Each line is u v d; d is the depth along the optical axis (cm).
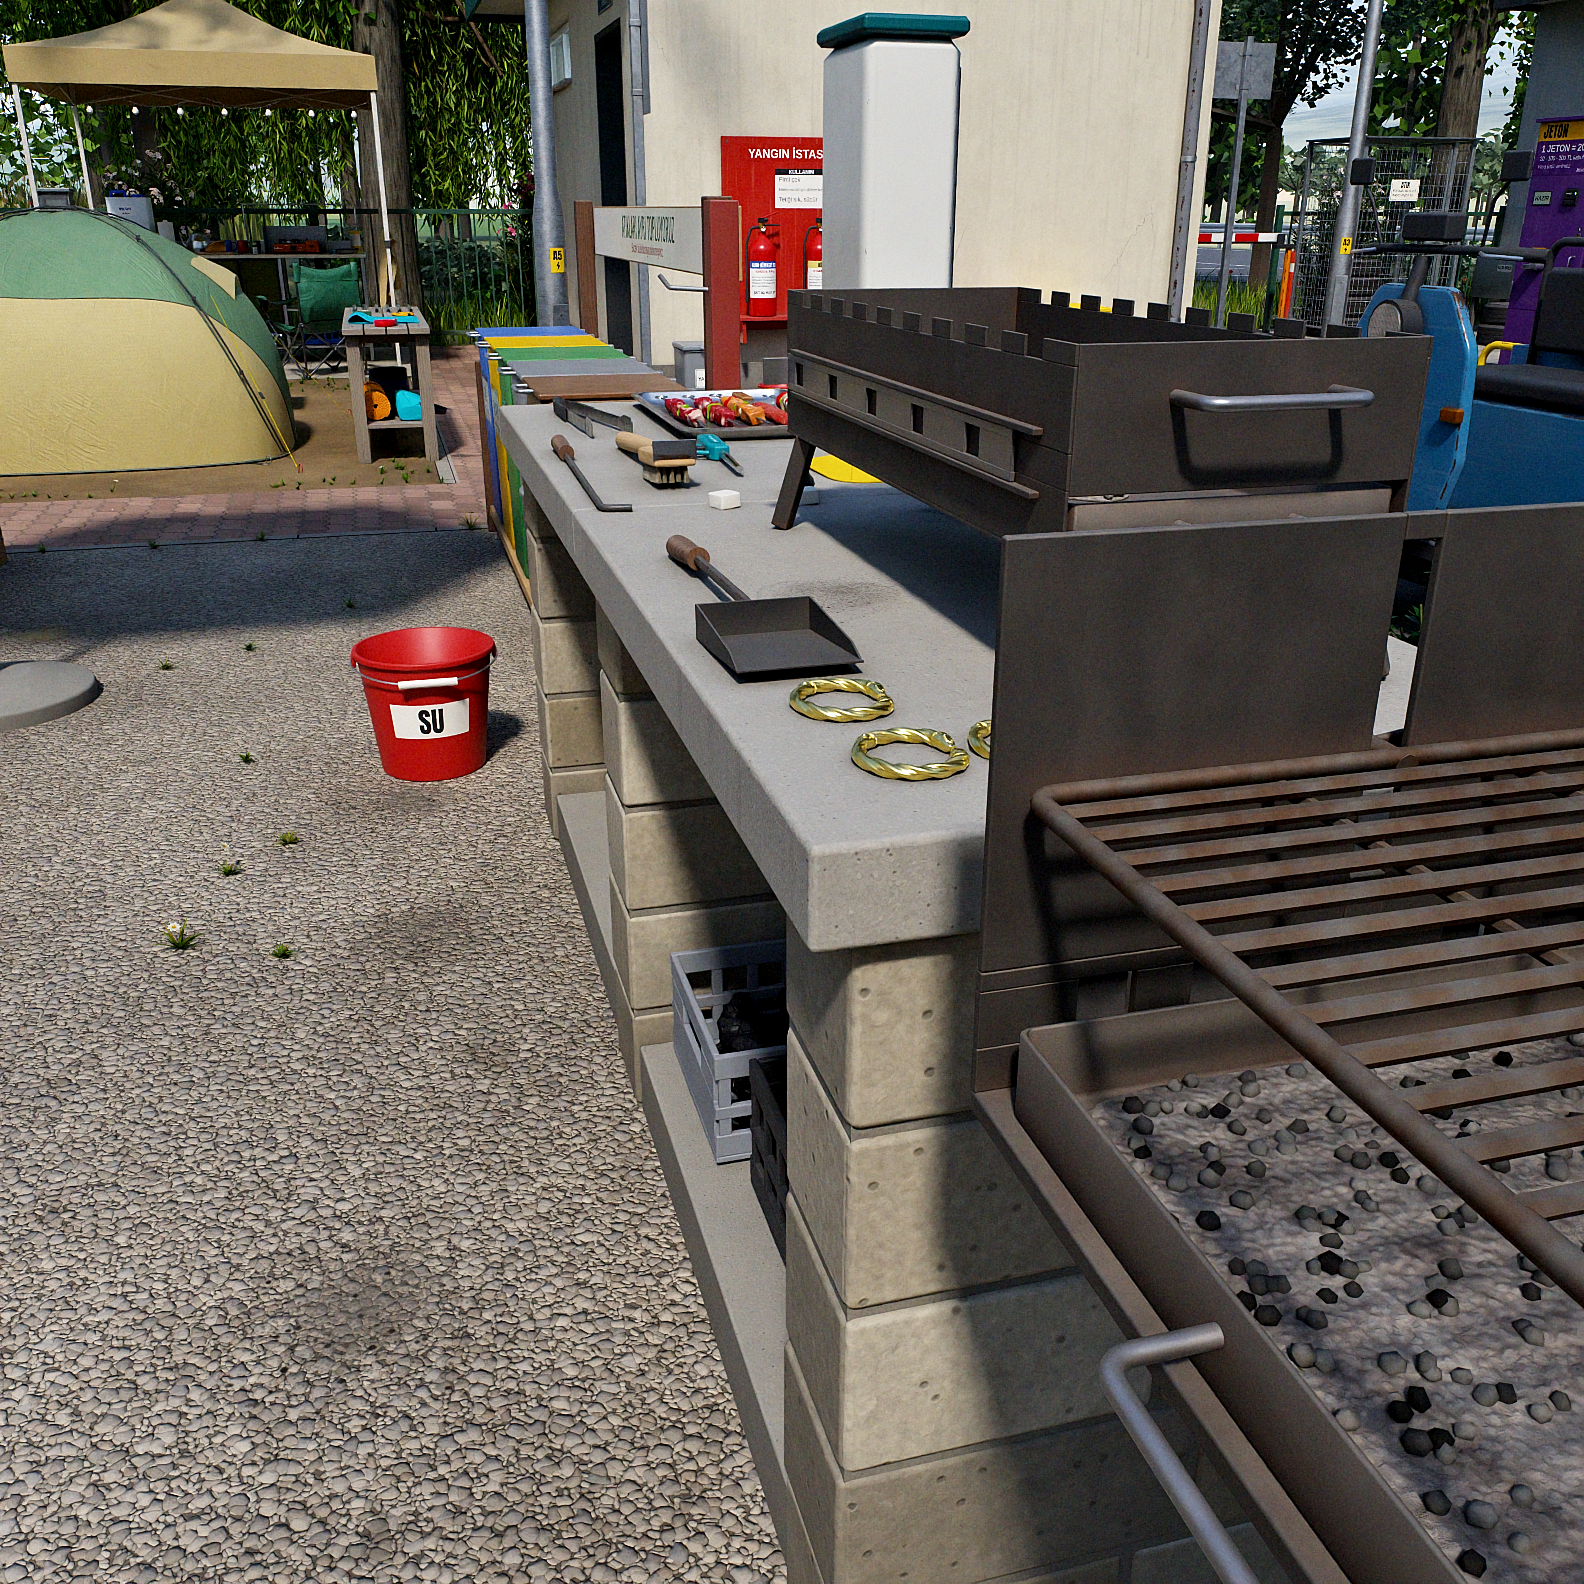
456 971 230.9
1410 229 384.1
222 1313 159.3
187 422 669.6
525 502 265.0
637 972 188.1
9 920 247.0
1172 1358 49.2
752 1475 139.1
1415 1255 55.9
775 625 121.5
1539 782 62.6
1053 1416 106.0
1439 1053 43.1
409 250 1349.1
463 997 223.3
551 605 260.8
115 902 253.5
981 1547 109.4
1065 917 65.7
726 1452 141.7
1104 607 60.5
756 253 788.0
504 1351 154.1
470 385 996.2
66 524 555.6
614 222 472.6
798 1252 108.3
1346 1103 65.9
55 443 653.9
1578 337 422.3
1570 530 65.5
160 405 663.0
